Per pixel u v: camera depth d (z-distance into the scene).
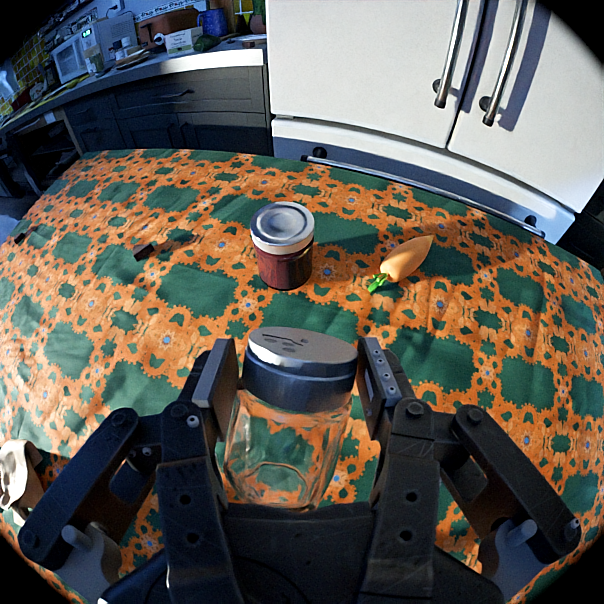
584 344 0.323
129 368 0.314
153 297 0.369
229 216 0.451
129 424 0.064
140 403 0.292
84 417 0.274
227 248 0.414
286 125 0.639
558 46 0.198
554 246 0.443
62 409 0.274
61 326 0.340
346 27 0.379
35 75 1.050
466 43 0.317
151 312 0.357
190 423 0.066
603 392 0.271
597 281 0.398
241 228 0.436
